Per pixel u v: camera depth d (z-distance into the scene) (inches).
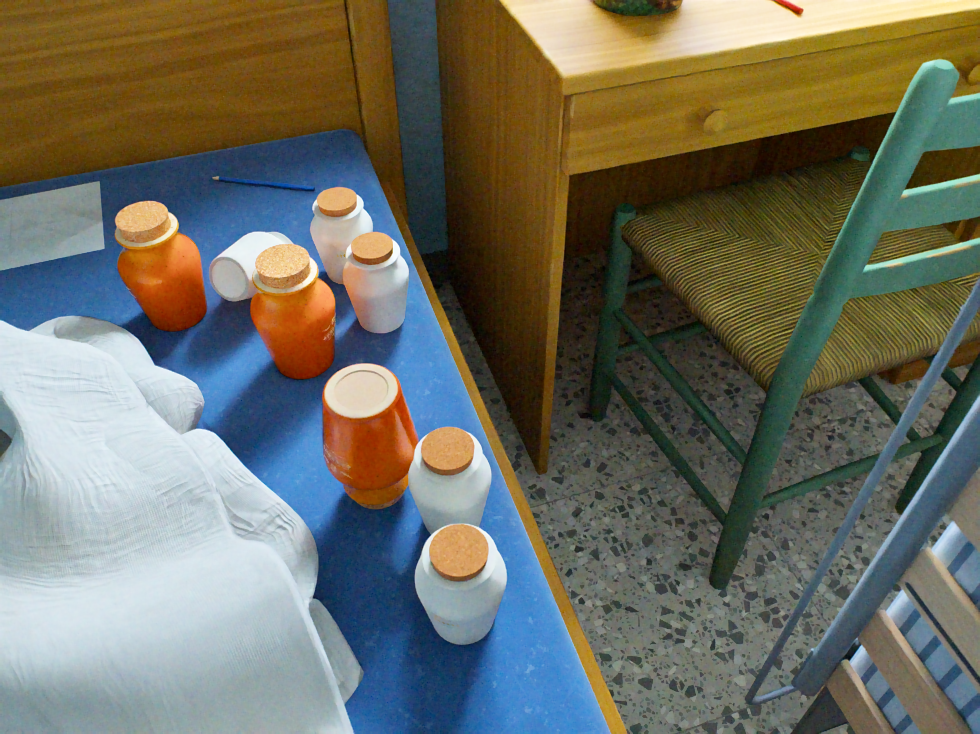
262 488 29.24
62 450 25.62
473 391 42.77
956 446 19.67
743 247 43.65
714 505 46.85
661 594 48.94
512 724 26.13
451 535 25.83
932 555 22.40
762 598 48.75
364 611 28.81
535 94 38.06
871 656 25.95
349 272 36.34
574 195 65.85
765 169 68.49
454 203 59.77
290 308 33.44
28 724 21.65
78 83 46.14
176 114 49.13
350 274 36.27
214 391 35.96
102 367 29.19
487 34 42.88
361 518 31.44
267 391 35.95
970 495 20.28
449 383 36.38
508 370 55.87
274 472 32.95
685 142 37.85
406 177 60.71
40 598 23.92
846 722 39.69
